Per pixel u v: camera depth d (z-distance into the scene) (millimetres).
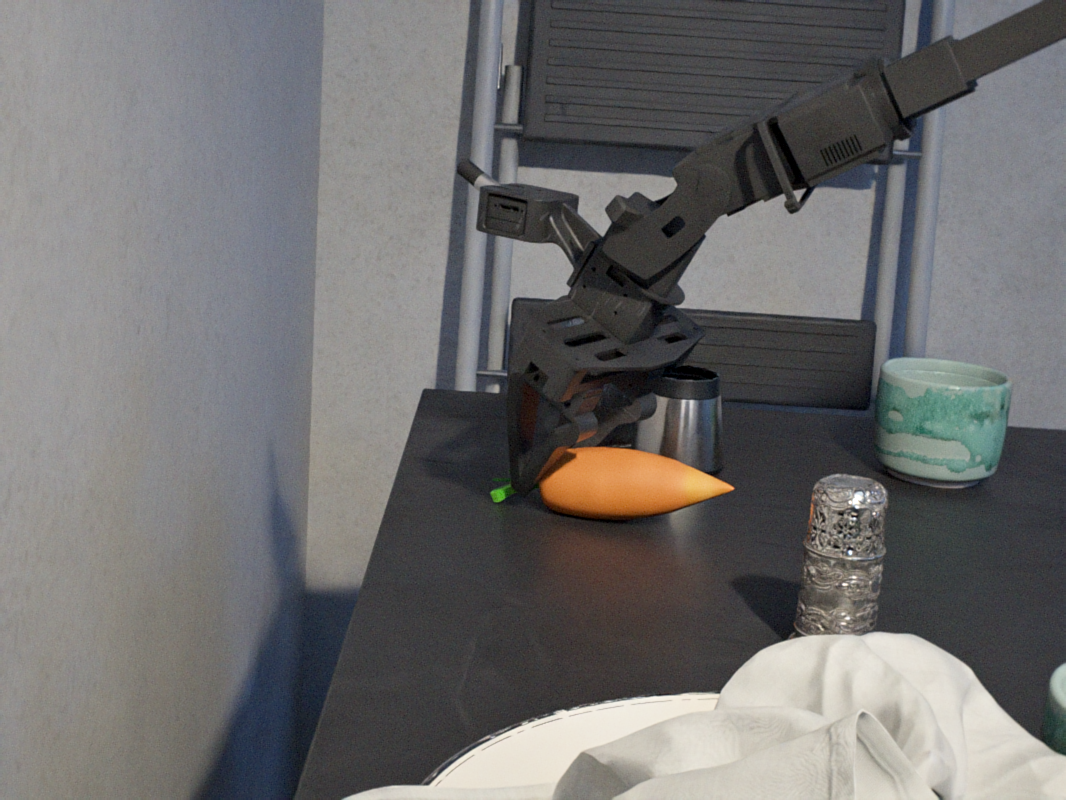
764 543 943
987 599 877
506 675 740
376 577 849
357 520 1808
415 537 914
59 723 873
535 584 854
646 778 463
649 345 933
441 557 885
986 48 806
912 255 1643
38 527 812
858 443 1171
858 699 494
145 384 1015
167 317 1063
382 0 1673
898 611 851
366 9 1676
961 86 811
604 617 816
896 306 1743
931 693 542
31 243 771
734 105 1618
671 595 852
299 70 1541
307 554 1819
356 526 1810
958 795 521
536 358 878
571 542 923
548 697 720
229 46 1205
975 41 807
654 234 880
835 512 761
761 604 848
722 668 764
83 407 879
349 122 1704
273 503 1558
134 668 1036
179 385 1112
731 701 512
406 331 1756
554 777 538
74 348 854
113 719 990
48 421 817
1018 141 1699
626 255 889
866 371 1648
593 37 1612
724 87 1616
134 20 931
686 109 1617
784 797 427
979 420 1054
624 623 810
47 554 831
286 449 1618
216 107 1173
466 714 698
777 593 865
